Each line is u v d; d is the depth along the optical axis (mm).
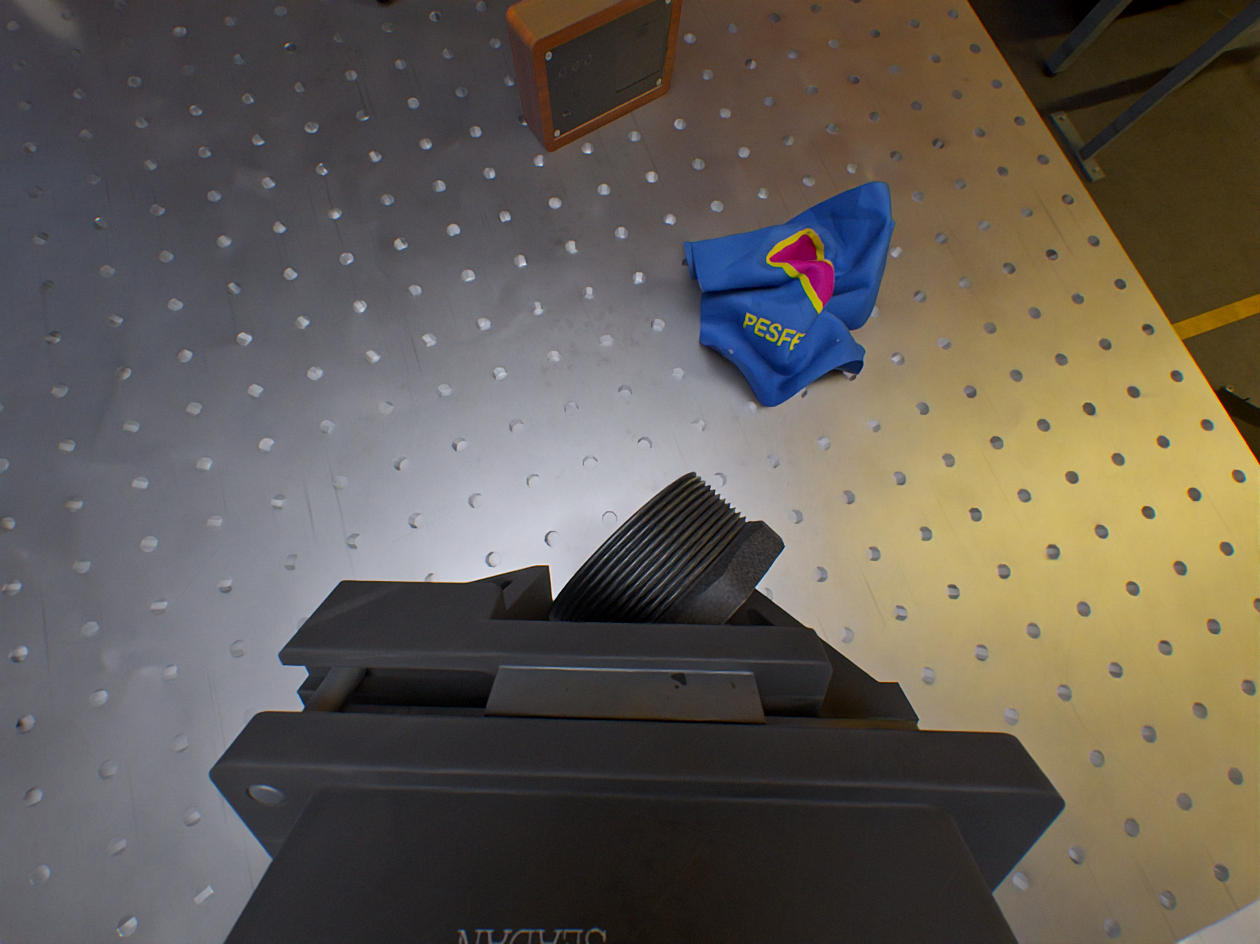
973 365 414
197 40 450
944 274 432
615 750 56
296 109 439
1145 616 374
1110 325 429
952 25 497
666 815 53
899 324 419
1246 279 1315
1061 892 330
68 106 428
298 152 429
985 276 434
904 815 53
